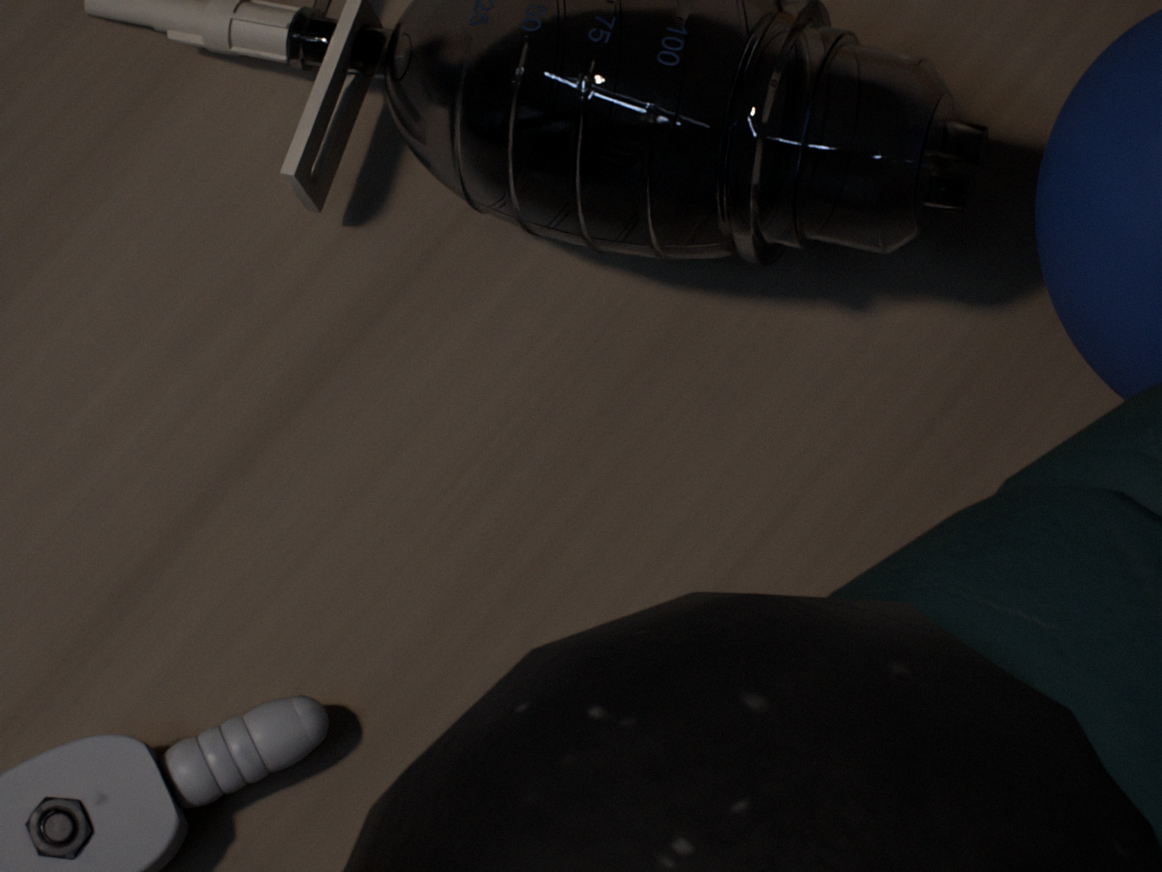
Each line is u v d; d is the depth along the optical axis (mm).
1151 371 300
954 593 61
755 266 338
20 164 339
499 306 336
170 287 335
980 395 334
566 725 57
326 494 329
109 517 327
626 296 336
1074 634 59
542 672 60
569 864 53
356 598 325
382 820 59
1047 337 336
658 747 55
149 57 344
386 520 328
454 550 327
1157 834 57
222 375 332
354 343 334
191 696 321
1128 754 57
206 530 327
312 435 330
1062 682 58
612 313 336
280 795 318
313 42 330
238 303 335
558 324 335
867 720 55
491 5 309
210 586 325
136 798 307
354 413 331
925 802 54
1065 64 346
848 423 332
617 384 333
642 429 332
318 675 322
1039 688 58
